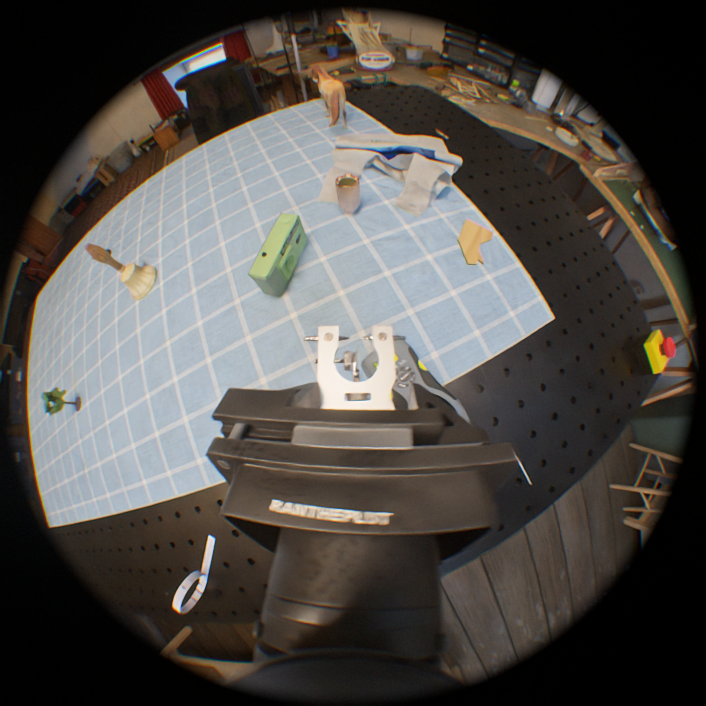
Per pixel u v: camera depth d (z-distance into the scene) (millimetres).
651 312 769
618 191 415
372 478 66
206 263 379
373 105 478
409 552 52
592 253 332
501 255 340
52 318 425
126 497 298
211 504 292
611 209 468
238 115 936
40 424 350
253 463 69
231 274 367
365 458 68
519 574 829
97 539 277
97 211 1860
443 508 55
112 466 312
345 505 59
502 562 867
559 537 847
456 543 74
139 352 354
